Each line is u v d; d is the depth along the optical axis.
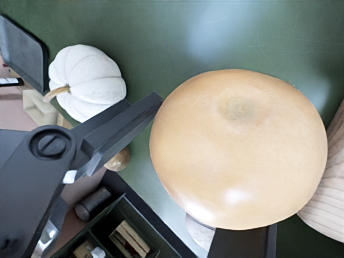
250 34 0.156
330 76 0.140
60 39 0.277
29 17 0.295
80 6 0.235
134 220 1.888
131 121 0.059
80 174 0.060
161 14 0.187
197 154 0.050
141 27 0.204
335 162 0.131
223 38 0.167
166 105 0.062
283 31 0.144
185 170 0.052
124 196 2.011
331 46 0.134
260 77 0.058
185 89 0.059
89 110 0.208
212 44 0.174
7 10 0.318
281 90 0.053
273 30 0.147
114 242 1.915
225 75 0.059
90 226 1.594
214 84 0.056
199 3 0.166
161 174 0.061
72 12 0.246
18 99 1.579
